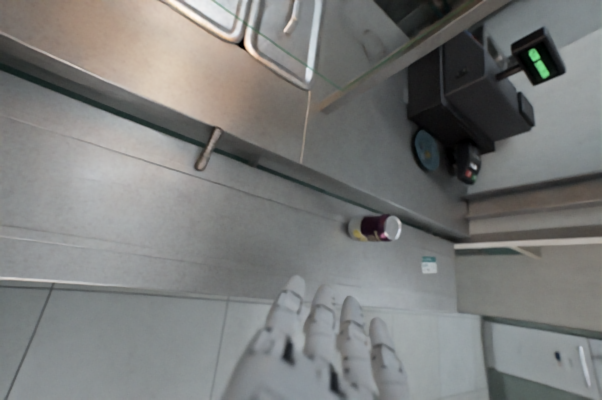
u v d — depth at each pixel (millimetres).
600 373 2207
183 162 468
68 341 970
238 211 516
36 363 920
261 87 525
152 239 421
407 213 789
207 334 1249
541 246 1397
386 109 779
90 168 388
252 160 585
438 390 2250
